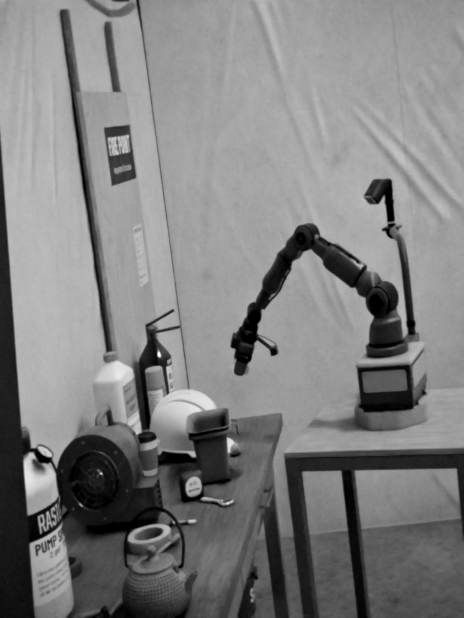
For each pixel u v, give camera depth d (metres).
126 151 4.064
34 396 2.907
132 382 3.275
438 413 3.011
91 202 3.597
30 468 2.139
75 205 3.473
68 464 2.628
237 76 4.724
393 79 4.618
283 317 4.860
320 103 4.683
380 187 3.371
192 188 4.835
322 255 3.069
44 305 3.069
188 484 2.752
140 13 4.750
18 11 3.107
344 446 2.869
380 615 4.099
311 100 4.688
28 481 2.115
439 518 4.893
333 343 4.842
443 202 4.665
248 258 4.843
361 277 2.998
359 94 4.651
